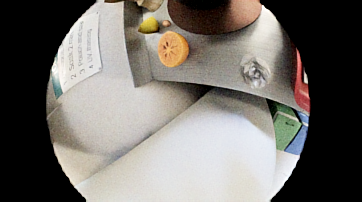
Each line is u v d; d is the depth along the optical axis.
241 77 0.103
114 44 0.162
